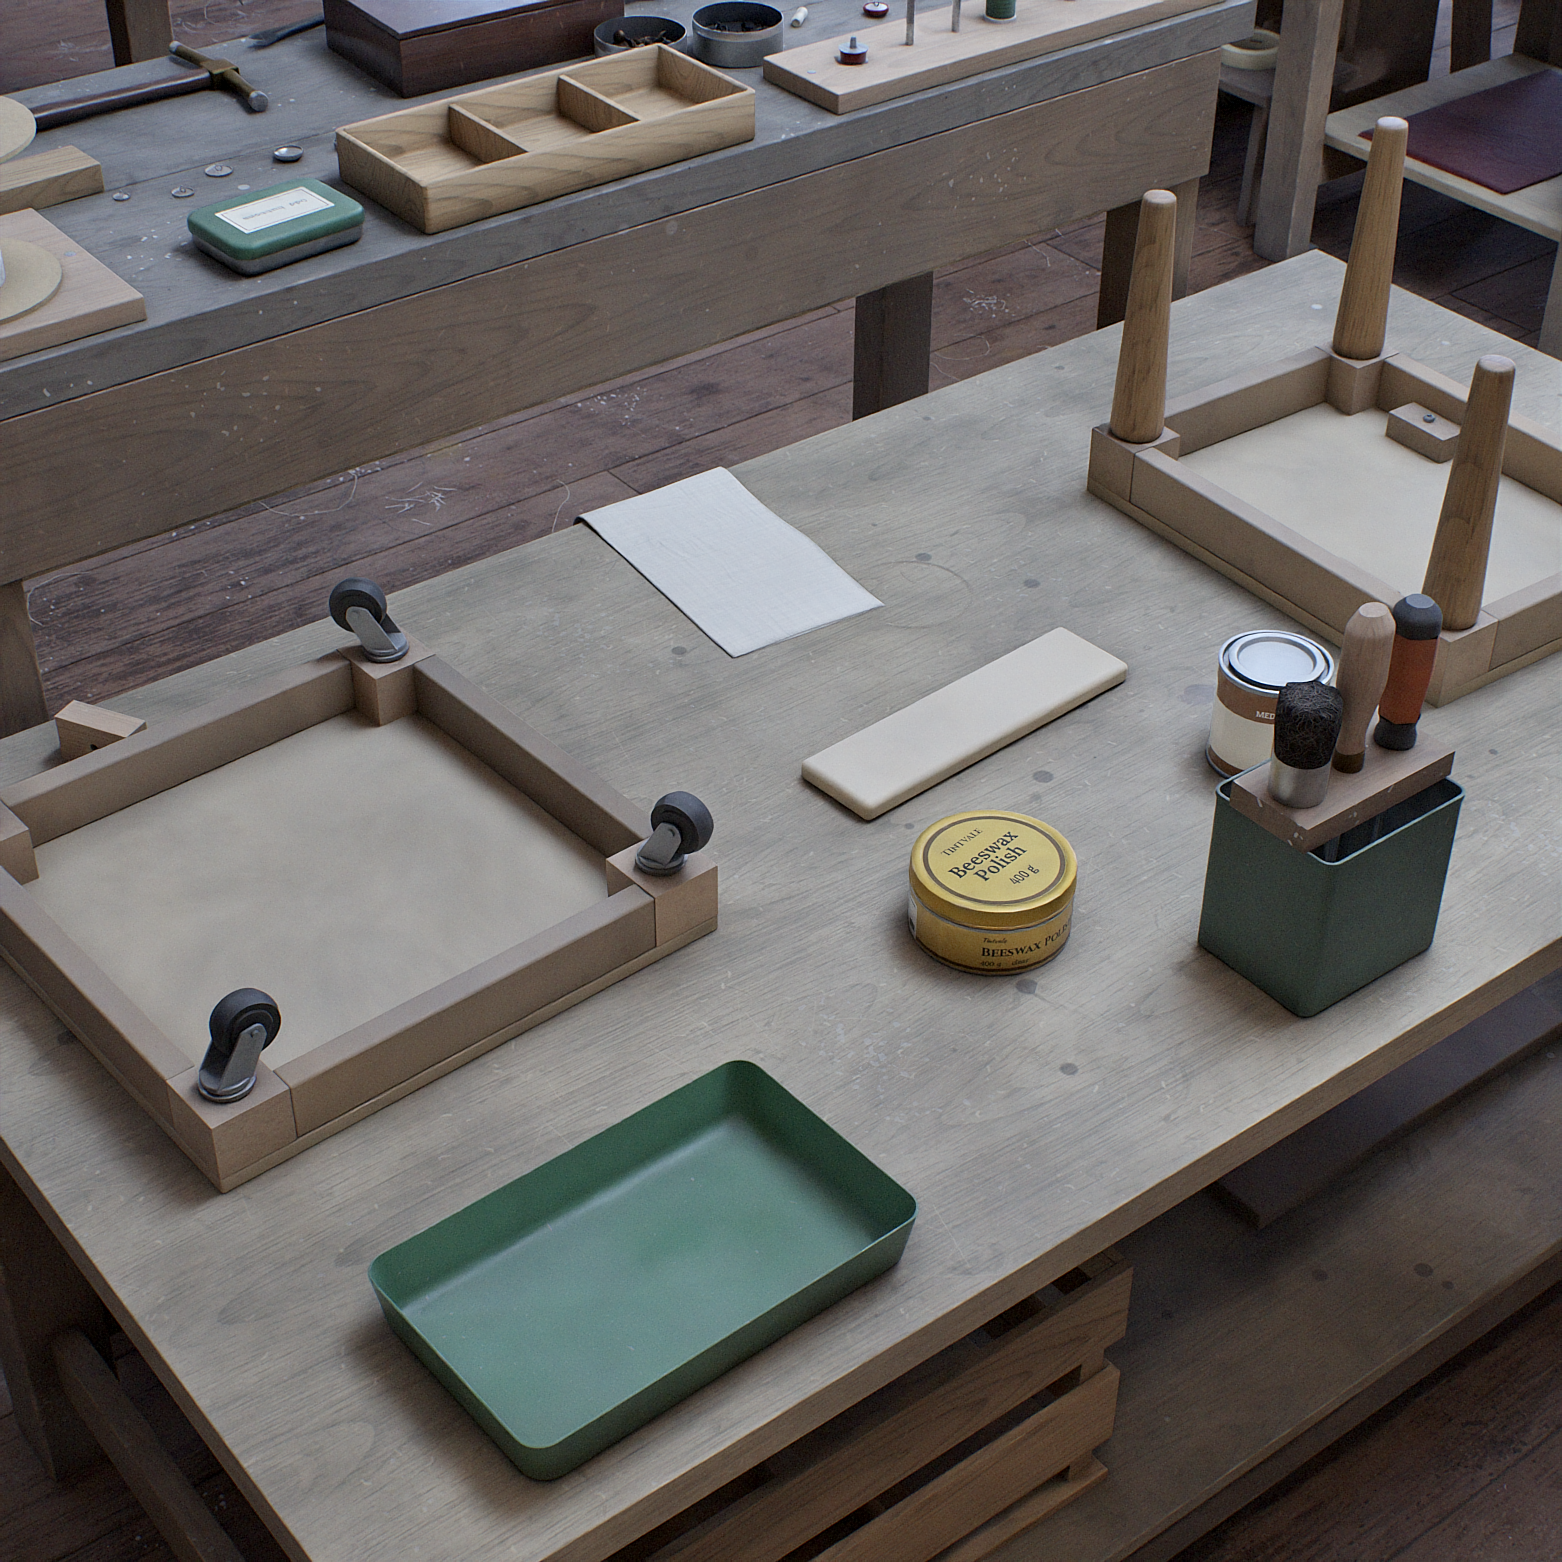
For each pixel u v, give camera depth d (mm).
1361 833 1616
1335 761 1511
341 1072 1436
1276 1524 1990
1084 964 1582
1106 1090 1491
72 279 1726
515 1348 1329
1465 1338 1995
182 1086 1414
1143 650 1868
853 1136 1459
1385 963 1567
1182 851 1675
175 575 3109
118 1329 2007
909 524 2011
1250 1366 1892
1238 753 1721
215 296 1747
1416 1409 2083
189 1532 1786
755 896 1634
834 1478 1568
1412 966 1583
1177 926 1613
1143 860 1667
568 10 2082
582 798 1638
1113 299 2373
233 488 1814
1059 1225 1404
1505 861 1668
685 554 1969
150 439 1752
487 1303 1354
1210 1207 2023
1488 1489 2019
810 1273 1372
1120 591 1933
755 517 2015
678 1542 1500
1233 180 4095
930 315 2717
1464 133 3735
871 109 2026
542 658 1855
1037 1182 1430
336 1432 1286
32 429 1692
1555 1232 2003
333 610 1740
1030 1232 1399
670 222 1947
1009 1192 1424
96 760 1661
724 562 1960
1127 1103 1482
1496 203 3545
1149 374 1968
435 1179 1429
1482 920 1619
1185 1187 1454
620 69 2015
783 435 3404
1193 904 1630
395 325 1834
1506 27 4664
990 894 1555
